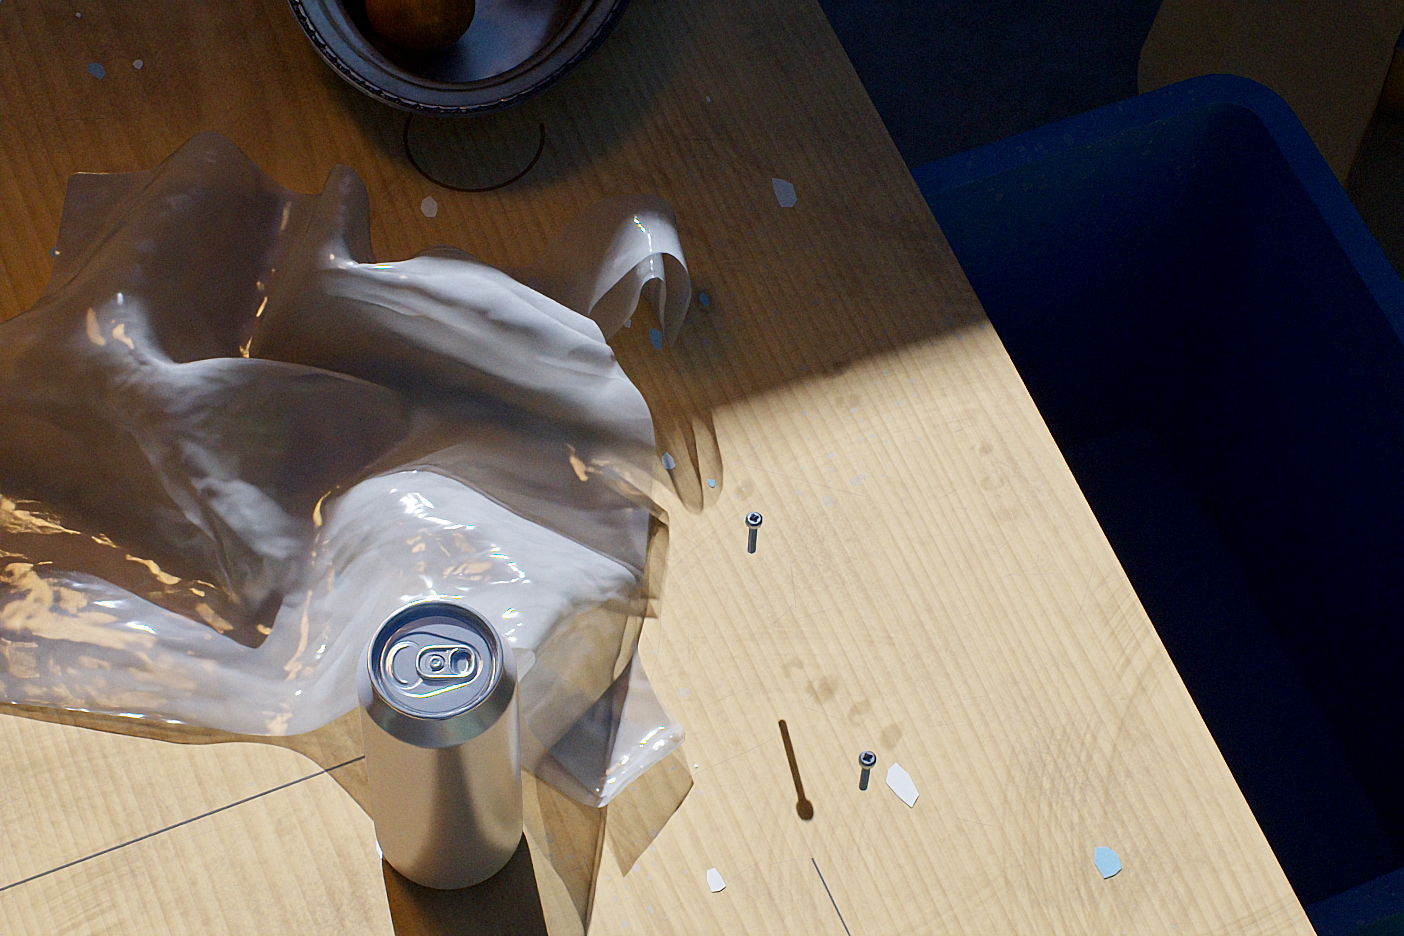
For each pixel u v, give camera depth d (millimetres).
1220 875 1464
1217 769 1492
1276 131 2155
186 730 1488
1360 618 2226
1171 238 2270
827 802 1478
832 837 1469
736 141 1672
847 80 1695
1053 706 1507
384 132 1669
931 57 2629
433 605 1347
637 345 1605
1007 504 1563
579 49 1644
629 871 1458
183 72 1686
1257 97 2169
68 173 1651
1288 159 2143
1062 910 1453
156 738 1485
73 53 1691
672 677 1510
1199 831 1475
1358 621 2230
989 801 1481
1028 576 1543
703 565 1541
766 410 1587
